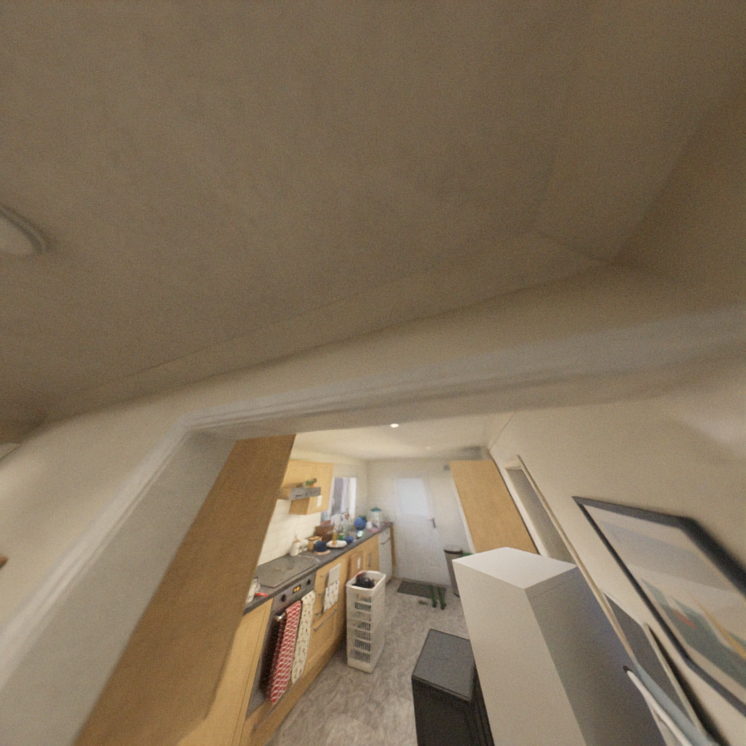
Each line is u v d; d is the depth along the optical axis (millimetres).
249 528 553
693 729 486
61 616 255
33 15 179
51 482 539
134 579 314
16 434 1120
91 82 209
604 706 747
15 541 401
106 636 278
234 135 242
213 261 383
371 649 1782
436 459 4381
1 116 228
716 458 279
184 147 251
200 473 437
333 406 315
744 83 167
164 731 332
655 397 255
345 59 198
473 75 207
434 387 261
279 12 178
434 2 175
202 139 245
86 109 224
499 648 911
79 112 226
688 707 488
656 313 232
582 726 681
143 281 421
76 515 385
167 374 763
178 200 298
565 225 321
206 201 300
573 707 705
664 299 241
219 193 291
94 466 509
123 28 184
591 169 261
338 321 504
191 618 401
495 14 179
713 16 162
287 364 505
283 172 272
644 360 194
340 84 211
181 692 360
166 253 368
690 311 219
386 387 295
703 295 226
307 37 188
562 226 323
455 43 191
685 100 192
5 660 224
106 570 295
